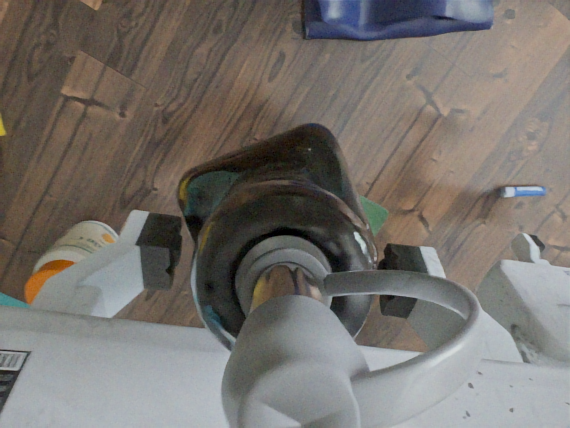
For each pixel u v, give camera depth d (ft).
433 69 1.221
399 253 0.416
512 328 0.869
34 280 0.988
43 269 0.991
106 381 0.243
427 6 1.067
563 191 1.395
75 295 0.317
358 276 0.183
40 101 1.155
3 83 1.131
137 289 0.401
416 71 1.218
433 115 1.267
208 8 1.114
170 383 0.247
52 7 1.080
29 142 1.189
